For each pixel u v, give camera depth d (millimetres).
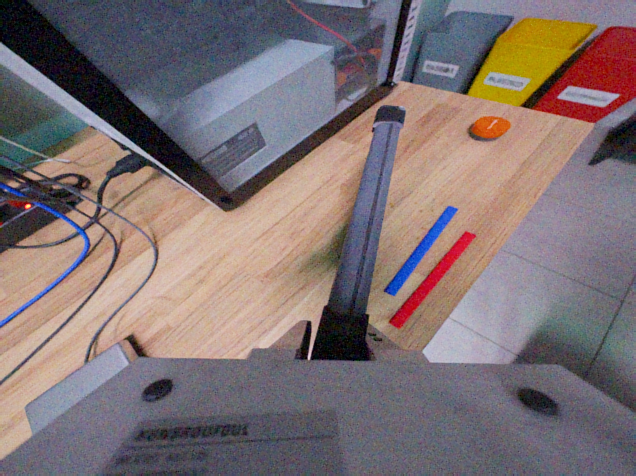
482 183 278
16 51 100
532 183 270
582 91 902
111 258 285
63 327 248
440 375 56
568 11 928
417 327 210
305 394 52
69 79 116
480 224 252
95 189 351
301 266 252
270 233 277
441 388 52
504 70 980
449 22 1116
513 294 851
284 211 291
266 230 280
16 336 249
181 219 303
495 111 337
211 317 235
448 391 51
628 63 777
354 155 325
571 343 759
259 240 274
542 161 284
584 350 746
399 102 372
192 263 269
